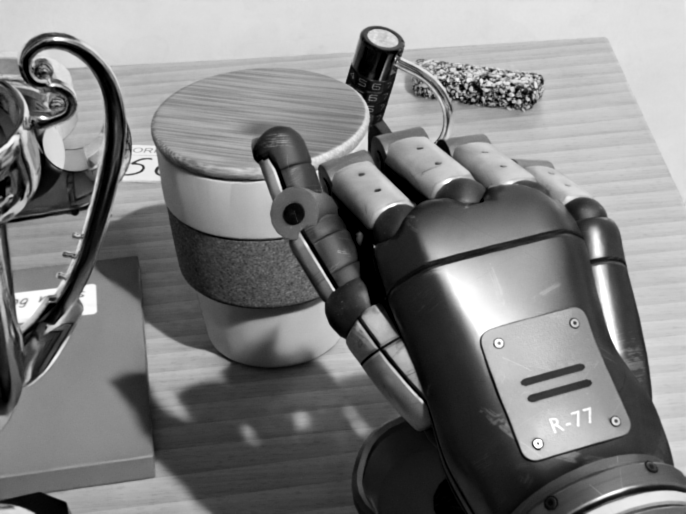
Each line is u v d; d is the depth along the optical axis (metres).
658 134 0.990
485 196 0.449
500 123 0.846
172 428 0.633
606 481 0.408
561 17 0.941
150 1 0.921
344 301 0.457
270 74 0.659
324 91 0.644
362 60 0.782
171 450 0.622
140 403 0.629
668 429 0.621
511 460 0.420
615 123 0.840
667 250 0.731
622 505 0.405
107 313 0.685
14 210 0.417
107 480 0.604
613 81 0.883
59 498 0.600
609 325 0.449
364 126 0.618
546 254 0.443
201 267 0.632
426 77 0.781
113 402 0.630
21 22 0.924
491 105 0.859
